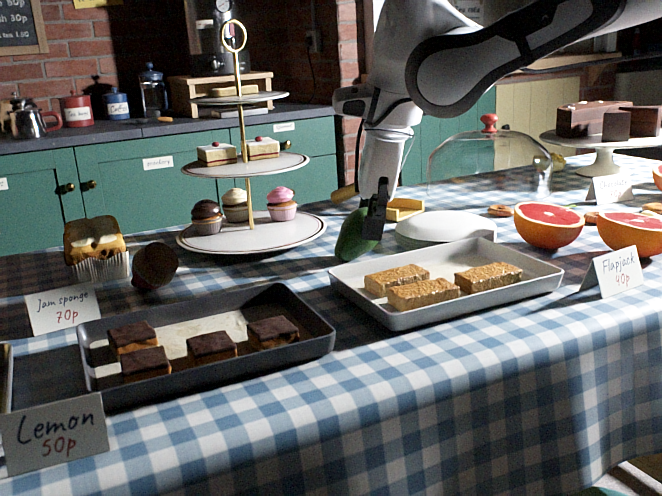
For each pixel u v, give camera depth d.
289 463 0.620
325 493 0.638
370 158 0.942
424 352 0.734
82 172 2.362
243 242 1.110
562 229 0.985
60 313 0.855
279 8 3.101
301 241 1.095
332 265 1.028
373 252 1.076
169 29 2.919
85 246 0.994
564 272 0.939
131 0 2.824
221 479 0.594
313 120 2.700
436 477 0.698
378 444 0.659
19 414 0.569
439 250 1.001
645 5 0.721
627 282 0.865
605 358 0.783
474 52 0.759
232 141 2.574
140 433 0.615
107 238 1.017
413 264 0.936
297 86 3.081
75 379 0.723
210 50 2.571
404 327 0.780
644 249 0.935
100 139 2.331
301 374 0.703
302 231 1.151
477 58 0.759
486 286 0.869
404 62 0.875
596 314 0.800
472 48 0.759
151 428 0.622
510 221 1.196
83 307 0.869
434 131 2.899
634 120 1.439
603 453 0.797
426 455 0.688
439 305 0.790
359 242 1.018
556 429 0.757
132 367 0.683
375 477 0.660
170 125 2.425
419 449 0.682
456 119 2.933
